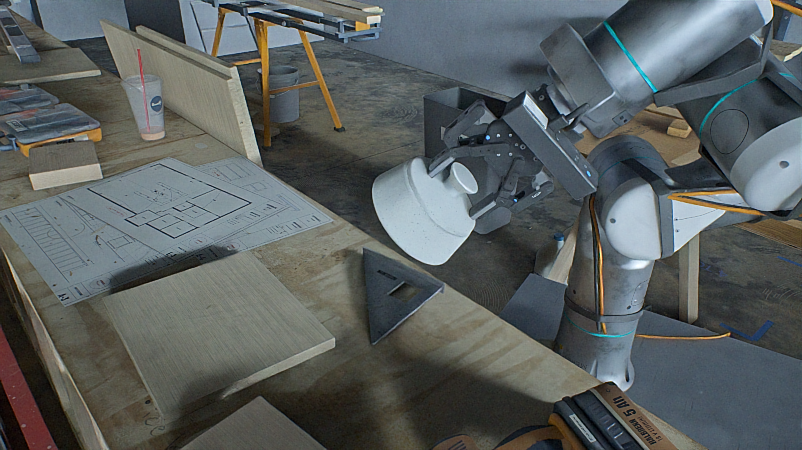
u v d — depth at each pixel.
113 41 1.939
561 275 2.279
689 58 0.554
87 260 1.061
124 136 1.594
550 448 0.660
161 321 0.888
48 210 1.223
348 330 0.905
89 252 1.085
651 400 1.007
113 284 0.999
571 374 0.831
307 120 4.532
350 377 0.818
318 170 3.725
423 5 5.606
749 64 0.545
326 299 0.973
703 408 0.994
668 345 1.132
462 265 2.800
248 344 0.846
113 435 0.724
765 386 1.041
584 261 0.935
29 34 2.662
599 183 0.859
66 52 2.313
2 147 1.455
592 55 0.581
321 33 3.406
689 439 0.735
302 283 1.011
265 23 3.829
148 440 0.719
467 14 5.232
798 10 0.590
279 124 4.443
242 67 5.854
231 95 1.383
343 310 0.949
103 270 1.035
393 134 4.304
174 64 1.585
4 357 1.424
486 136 0.666
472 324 0.923
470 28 5.257
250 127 1.460
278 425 0.694
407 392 0.795
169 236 1.136
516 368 0.839
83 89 1.956
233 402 0.774
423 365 0.841
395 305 0.947
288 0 3.560
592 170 0.613
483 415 0.762
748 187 0.544
